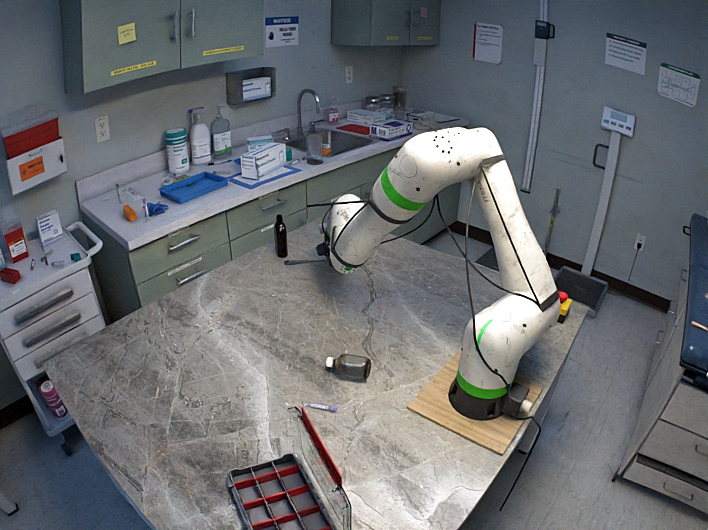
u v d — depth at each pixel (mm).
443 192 3203
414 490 853
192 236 1662
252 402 1055
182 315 1340
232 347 1226
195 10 1559
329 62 2717
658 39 2008
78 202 1765
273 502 813
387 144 2442
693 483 1269
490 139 1029
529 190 3044
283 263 1624
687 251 2403
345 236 1215
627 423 1855
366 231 1149
